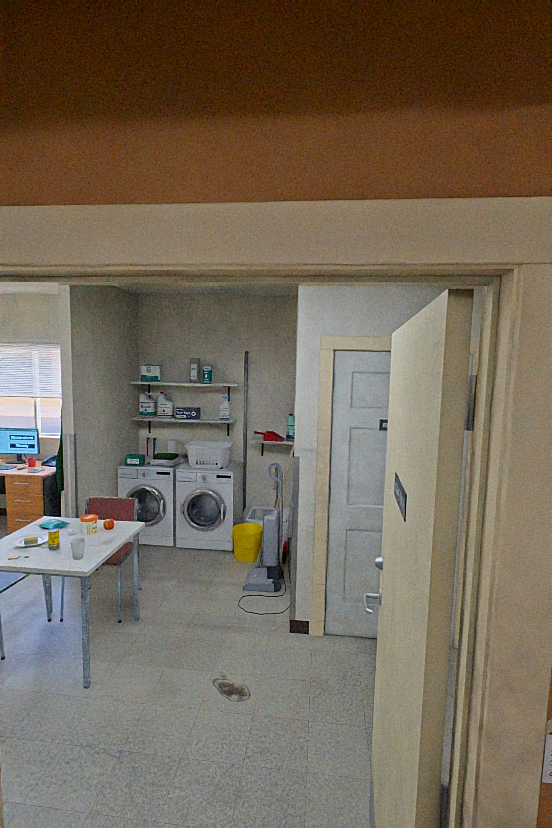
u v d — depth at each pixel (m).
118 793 1.934
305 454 2.998
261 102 0.640
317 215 0.633
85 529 2.955
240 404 4.944
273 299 4.784
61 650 2.891
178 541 4.535
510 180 0.615
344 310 2.871
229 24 0.634
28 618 3.245
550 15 0.589
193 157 0.659
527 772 0.685
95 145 0.673
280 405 4.896
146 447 5.117
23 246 0.685
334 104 0.630
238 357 4.891
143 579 3.876
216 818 1.836
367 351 2.930
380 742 1.551
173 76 0.650
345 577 3.071
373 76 0.621
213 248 0.654
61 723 2.304
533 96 0.601
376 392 2.909
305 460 3.002
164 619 3.271
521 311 0.617
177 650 2.917
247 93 0.641
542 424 0.629
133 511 3.584
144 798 1.914
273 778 2.021
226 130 0.650
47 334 5.105
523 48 0.597
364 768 2.081
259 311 4.814
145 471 4.509
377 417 2.922
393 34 0.612
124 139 0.667
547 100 0.600
